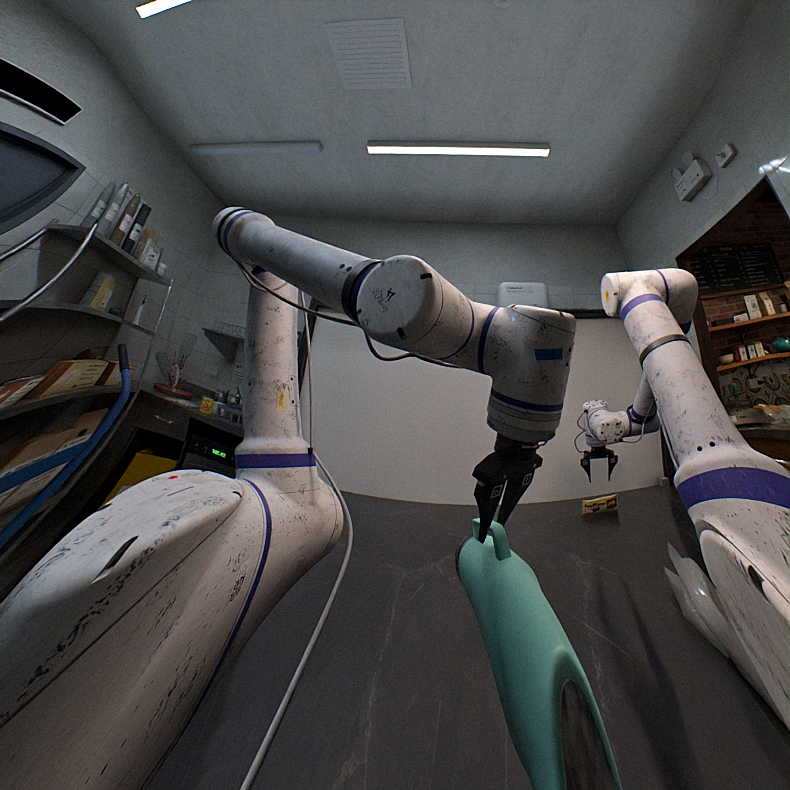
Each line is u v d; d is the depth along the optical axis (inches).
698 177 61.09
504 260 101.10
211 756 14.05
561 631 7.78
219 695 15.10
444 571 20.83
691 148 66.43
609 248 101.84
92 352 46.55
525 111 69.10
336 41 56.31
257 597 10.40
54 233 46.52
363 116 72.78
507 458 12.76
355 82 64.35
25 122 43.13
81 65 49.83
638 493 36.79
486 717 14.39
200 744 14.30
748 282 88.43
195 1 47.63
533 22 52.21
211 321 88.79
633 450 43.73
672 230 73.64
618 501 35.00
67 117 47.43
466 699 14.67
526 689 7.44
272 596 10.99
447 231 108.52
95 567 8.13
